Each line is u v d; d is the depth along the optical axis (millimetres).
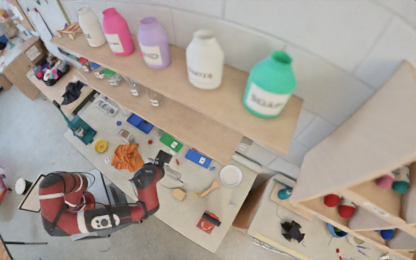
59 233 477
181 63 602
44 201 477
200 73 483
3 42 2035
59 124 2188
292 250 837
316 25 328
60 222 488
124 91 969
